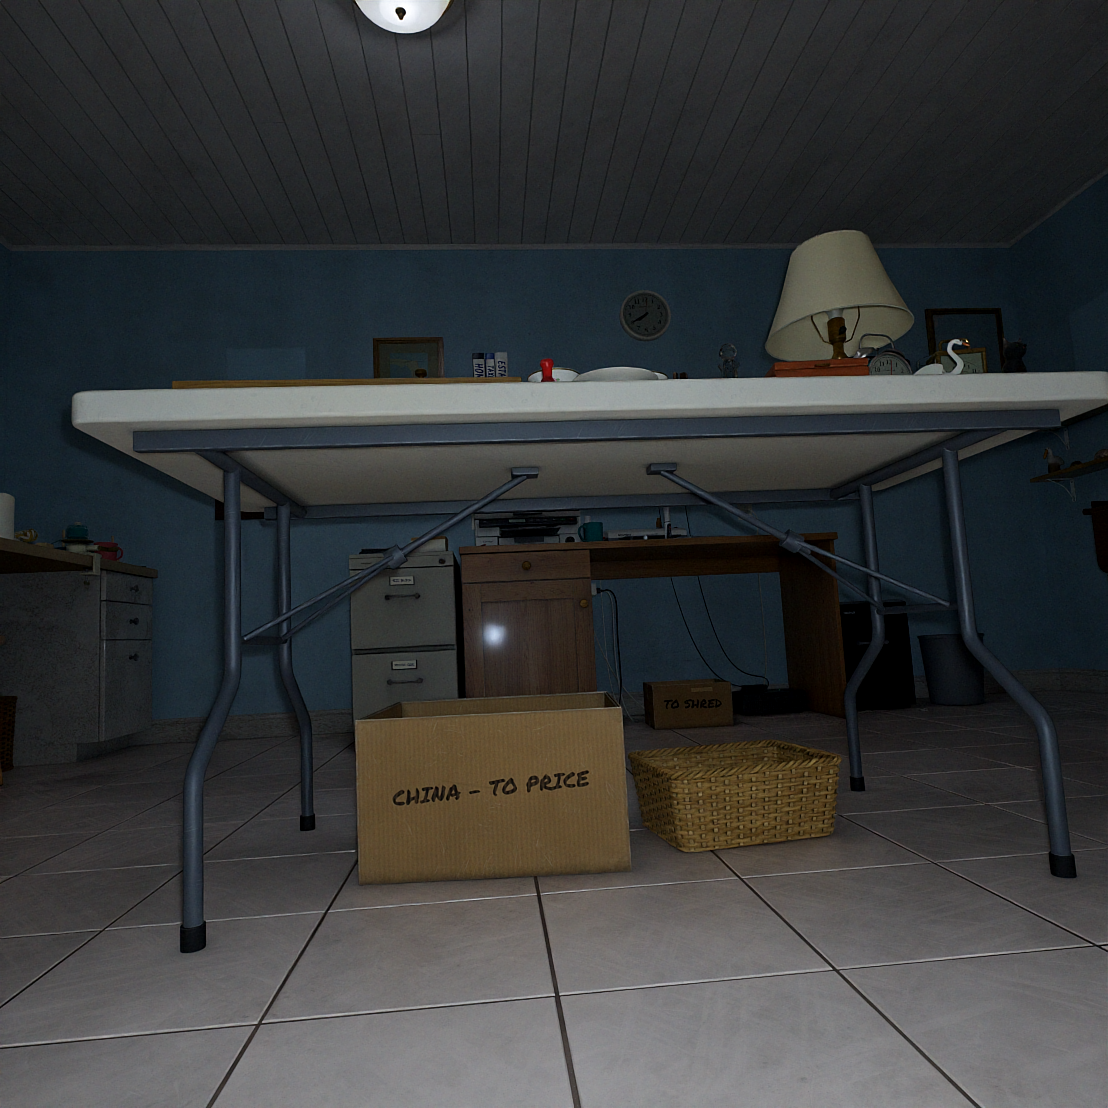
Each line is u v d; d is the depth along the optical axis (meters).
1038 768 1.786
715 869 1.161
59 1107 0.628
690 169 3.042
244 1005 0.792
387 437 1.040
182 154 2.795
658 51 2.413
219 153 2.800
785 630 3.410
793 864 1.166
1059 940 0.851
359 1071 0.658
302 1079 0.651
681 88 2.584
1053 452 3.549
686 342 3.586
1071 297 3.403
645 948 0.884
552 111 2.664
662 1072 0.634
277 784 2.079
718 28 2.332
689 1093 0.604
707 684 2.835
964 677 3.098
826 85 2.604
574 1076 0.638
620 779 1.181
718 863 1.189
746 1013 0.724
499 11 2.228
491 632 2.772
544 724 1.190
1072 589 3.467
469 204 3.209
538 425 1.061
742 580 3.483
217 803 1.860
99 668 2.771
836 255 1.556
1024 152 3.039
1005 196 3.353
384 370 3.430
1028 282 3.664
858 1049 0.654
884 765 1.919
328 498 1.540
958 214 3.484
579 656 2.783
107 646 2.796
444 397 1.007
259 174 2.935
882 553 3.556
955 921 0.918
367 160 2.884
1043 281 3.567
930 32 2.391
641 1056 0.660
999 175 3.190
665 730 2.796
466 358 3.485
